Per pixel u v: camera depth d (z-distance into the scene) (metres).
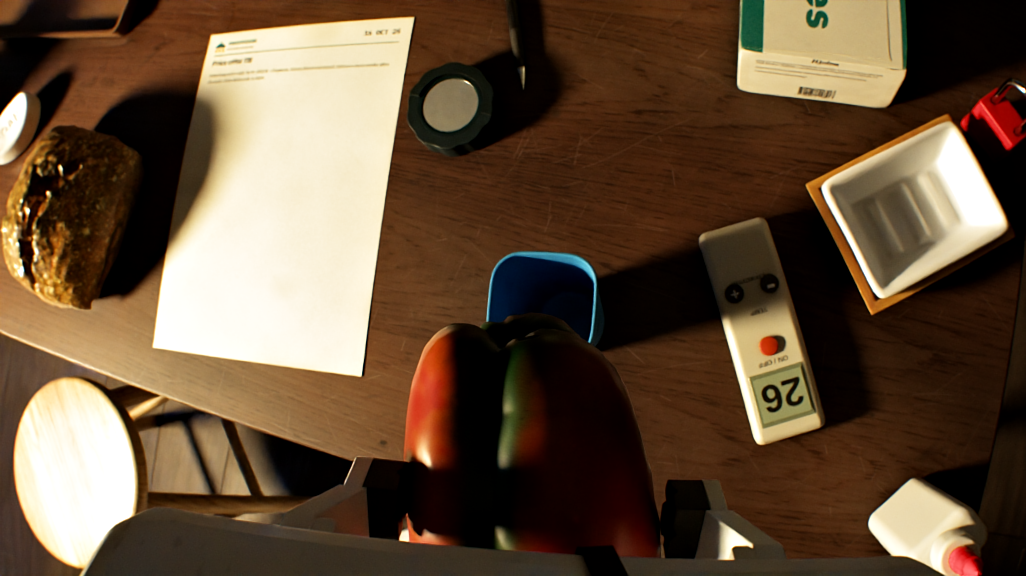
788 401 0.485
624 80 0.556
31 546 1.541
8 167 0.713
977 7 0.495
